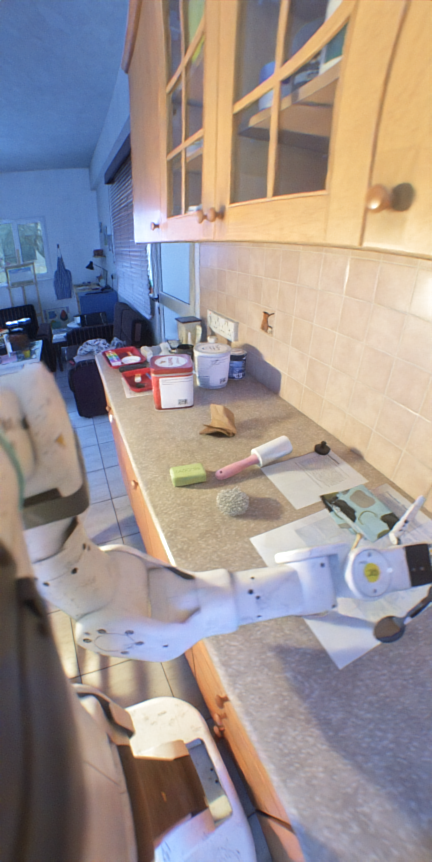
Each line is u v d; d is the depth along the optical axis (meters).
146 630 0.339
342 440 0.957
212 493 0.766
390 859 0.261
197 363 1.224
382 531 0.661
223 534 0.663
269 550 0.629
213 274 1.484
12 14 1.535
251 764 0.530
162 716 0.763
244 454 0.900
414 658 0.436
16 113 2.373
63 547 0.288
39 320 5.651
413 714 0.366
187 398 1.093
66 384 3.539
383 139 0.276
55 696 0.087
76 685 0.283
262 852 0.715
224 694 0.566
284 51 0.357
